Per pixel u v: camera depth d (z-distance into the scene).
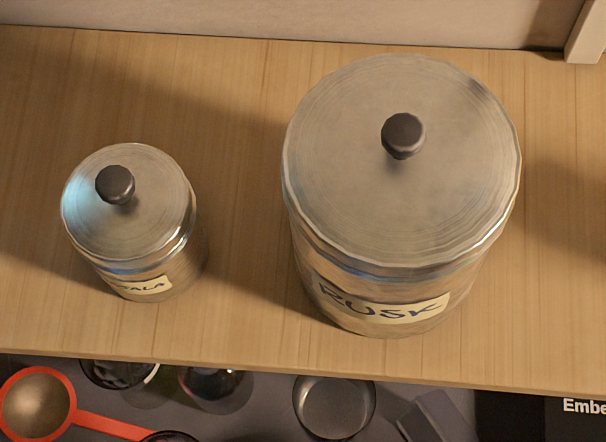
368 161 0.420
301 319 0.544
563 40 0.591
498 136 0.424
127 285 0.512
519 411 0.956
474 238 0.409
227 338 0.542
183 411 0.974
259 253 0.560
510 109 0.585
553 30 0.581
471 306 0.541
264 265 0.557
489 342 0.533
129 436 0.954
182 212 0.480
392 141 0.399
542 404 0.958
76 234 0.478
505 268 0.548
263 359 0.537
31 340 0.548
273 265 0.557
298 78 0.601
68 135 0.595
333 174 0.419
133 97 0.603
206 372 0.849
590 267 0.546
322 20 0.592
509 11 0.566
